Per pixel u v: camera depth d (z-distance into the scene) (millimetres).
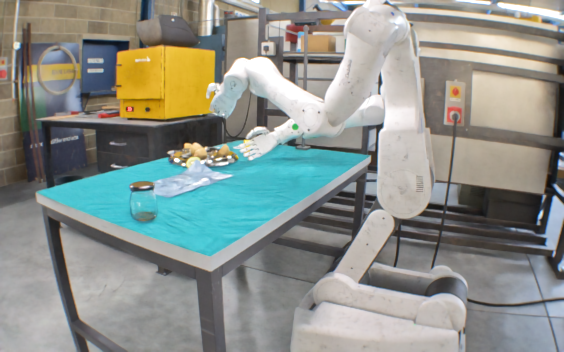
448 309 980
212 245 772
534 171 2169
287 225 1047
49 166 2443
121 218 898
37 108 3833
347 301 1142
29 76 3674
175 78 1944
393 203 1017
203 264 735
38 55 3752
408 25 900
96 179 1256
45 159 2428
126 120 2041
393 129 980
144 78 1897
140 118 2141
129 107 2015
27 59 3612
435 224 2560
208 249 752
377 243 1096
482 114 2265
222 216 944
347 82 845
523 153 2183
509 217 2525
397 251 2061
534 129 2101
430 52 2320
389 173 1007
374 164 2992
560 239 1872
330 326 1030
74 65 4265
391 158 997
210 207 1009
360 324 1033
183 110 2045
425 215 2853
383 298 1080
